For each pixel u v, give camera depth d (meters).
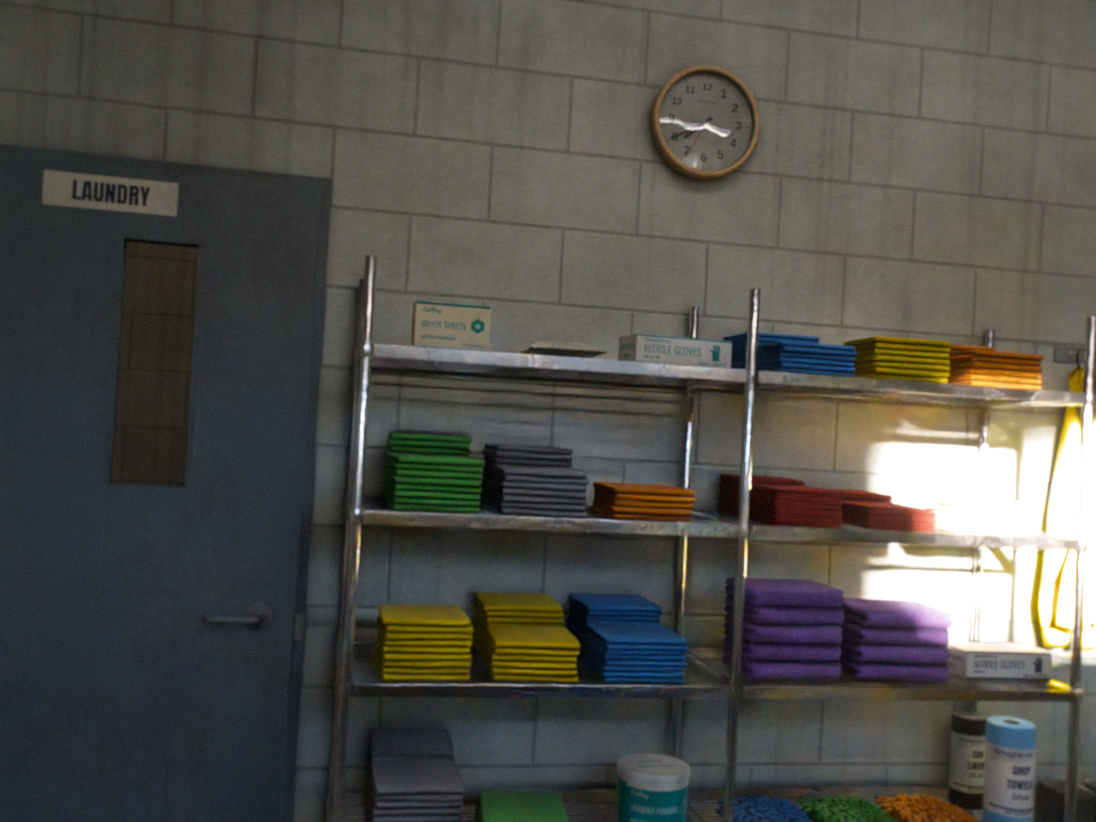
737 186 3.019
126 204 2.638
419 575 2.834
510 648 2.448
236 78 2.750
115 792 2.626
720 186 3.009
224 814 2.676
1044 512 3.205
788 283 3.048
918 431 3.125
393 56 2.829
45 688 2.596
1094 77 3.247
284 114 2.773
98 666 2.620
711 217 3.003
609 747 2.934
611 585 2.938
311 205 2.728
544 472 2.460
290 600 2.711
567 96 2.923
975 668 2.771
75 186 2.615
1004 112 3.187
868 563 3.091
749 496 2.541
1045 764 3.199
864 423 3.091
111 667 2.626
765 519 2.624
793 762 3.041
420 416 2.837
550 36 2.914
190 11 2.729
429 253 2.845
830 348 2.606
